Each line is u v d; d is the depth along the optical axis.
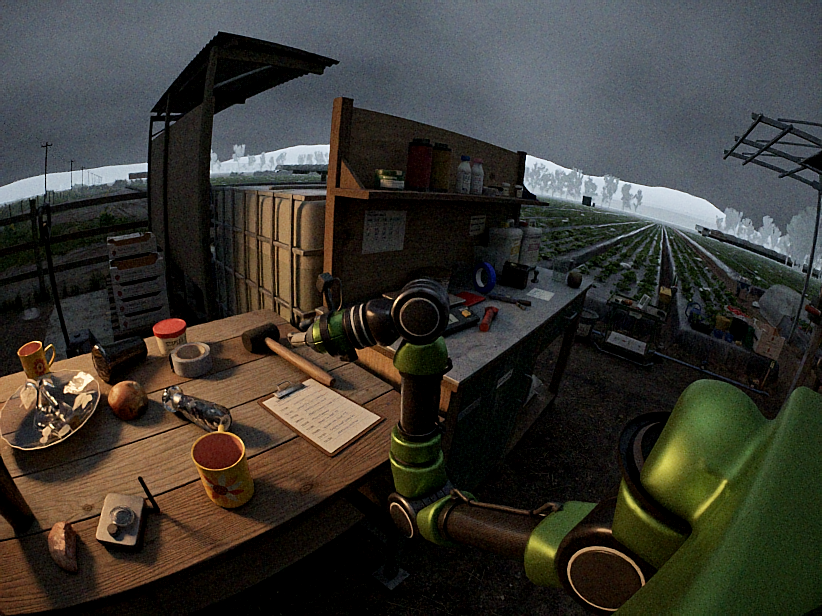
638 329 3.071
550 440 1.766
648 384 2.318
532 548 0.261
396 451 0.491
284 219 1.196
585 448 1.681
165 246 2.738
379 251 1.256
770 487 0.064
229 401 0.703
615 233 11.559
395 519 0.500
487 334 1.052
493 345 0.983
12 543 0.163
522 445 1.732
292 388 0.772
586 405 2.087
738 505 0.070
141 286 2.187
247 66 2.024
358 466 0.581
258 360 0.885
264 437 0.617
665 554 0.131
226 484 0.420
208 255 1.865
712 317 2.888
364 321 0.455
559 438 1.778
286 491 0.501
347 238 1.131
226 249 1.658
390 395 0.806
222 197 1.541
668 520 0.135
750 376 2.164
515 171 1.884
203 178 1.698
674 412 0.176
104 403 0.581
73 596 0.168
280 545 0.838
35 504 0.265
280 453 0.584
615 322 3.241
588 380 2.399
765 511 0.055
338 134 0.953
